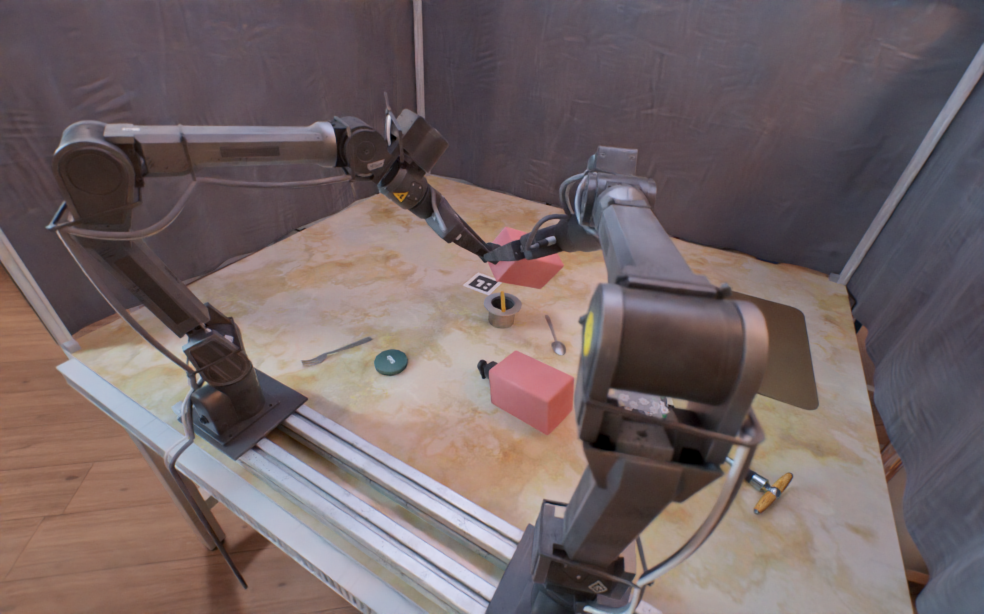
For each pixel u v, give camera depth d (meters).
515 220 1.421
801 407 0.819
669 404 0.811
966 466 0.575
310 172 1.279
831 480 0.701
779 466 0.717
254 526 0.644
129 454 1.593
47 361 1.944
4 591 1.233
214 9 0.927
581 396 0.252
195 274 1.082
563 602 0.432
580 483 0.324
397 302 1.036
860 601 0.561
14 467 1.534
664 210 1.361
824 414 0.811
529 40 1.311
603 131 1.322
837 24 0.974
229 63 0.989
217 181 0.499
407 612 0.533
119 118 0.849
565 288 1.114
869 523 0.645
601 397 0.239
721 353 0.221
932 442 0.682
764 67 1.065
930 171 0.972
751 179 1.201
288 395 0.735
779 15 1.009
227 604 1.230
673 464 0.243
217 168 1.042
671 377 0.228
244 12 0.983
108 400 0.772
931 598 0.541
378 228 1.336
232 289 1.050
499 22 1.322
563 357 0.906
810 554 0.606
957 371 0.668
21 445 1.604
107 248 0.478
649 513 0.268
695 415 0.267
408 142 0.600
